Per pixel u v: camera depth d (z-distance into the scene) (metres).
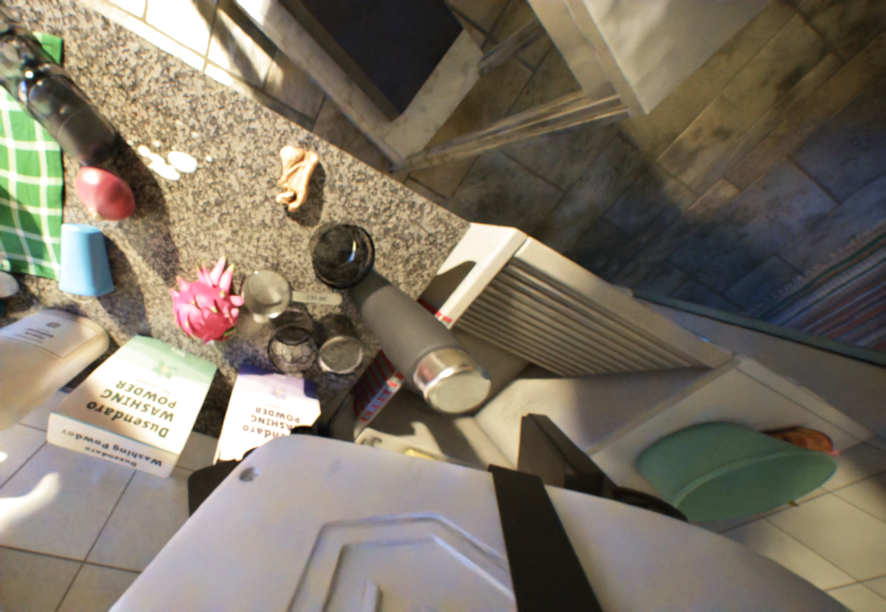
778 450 0.558
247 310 0.473
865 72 0.933
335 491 0.055
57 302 0.472
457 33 0.735
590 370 0.689
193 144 0.352
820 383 0.771
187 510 0.415
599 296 0.467
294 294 0.403
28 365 0.360
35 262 0.434
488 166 1.094
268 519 0.050
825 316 1.391
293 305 0.466
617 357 0.614
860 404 0.714
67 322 0.453
